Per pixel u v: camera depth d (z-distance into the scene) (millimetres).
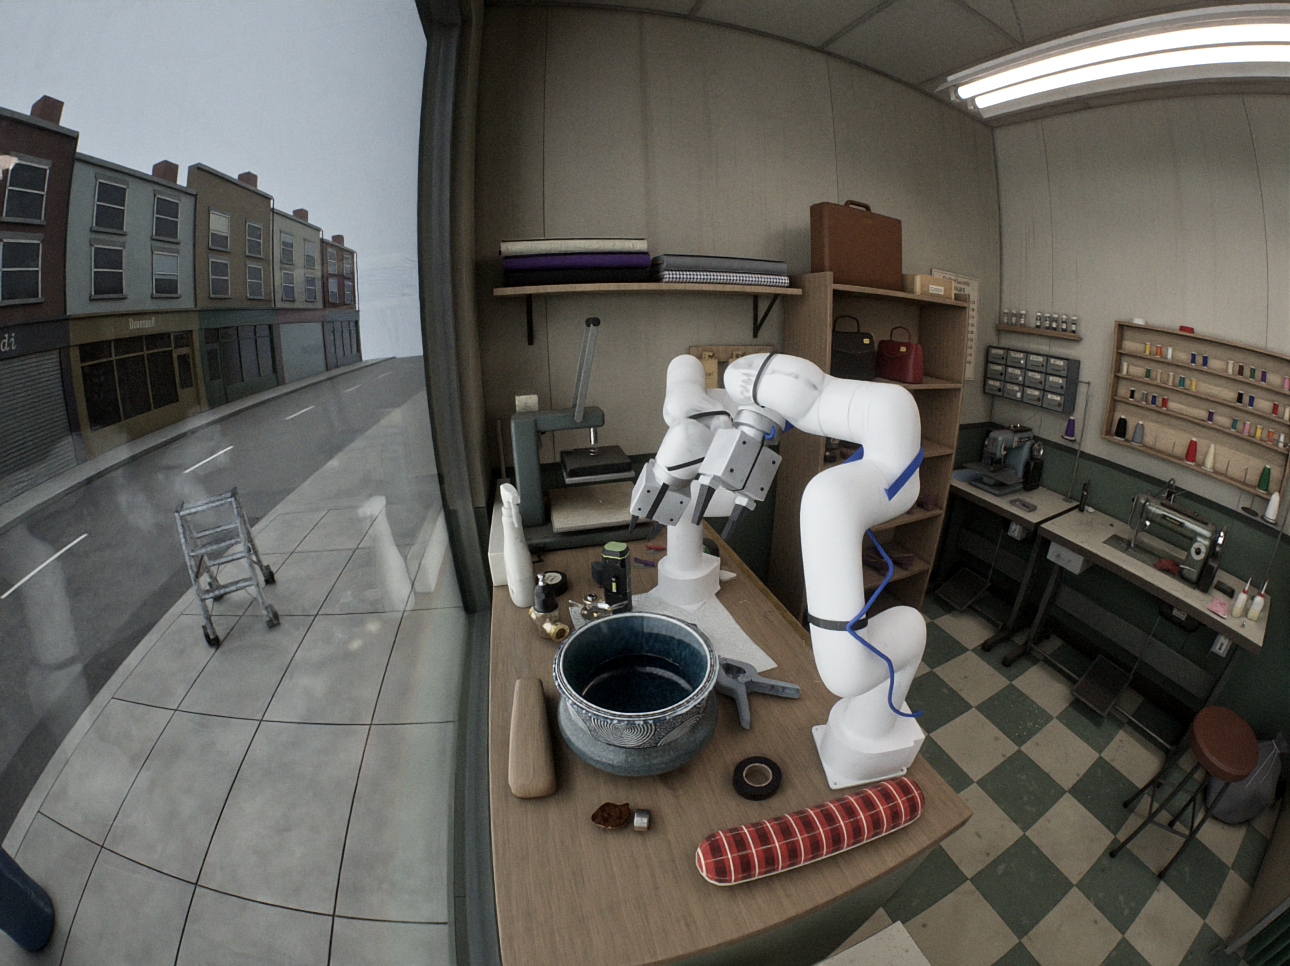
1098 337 1519
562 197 1443
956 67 1312
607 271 1387
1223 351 854
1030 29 843
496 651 872
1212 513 962
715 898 395
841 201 1698
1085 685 1312
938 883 845
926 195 1793
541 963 305
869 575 1984
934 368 1899
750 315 1739
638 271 1412
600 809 519
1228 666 658
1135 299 1269
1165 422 1200
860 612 439
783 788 554
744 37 1391
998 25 910
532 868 435
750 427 679
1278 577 581
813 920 425
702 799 549
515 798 544
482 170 1343
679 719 558
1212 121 544
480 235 1409
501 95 1272
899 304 1893
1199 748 489
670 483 794
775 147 1566
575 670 645
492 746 637
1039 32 834
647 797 556
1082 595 1505
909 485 490
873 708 524
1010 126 1661
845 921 499
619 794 561
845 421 530
